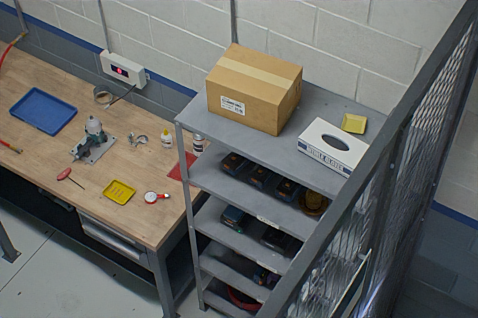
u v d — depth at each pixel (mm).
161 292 3796
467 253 3168
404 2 2404
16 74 4003
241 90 2665
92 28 3558
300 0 2663
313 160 2690
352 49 2687
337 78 2842
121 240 3603
